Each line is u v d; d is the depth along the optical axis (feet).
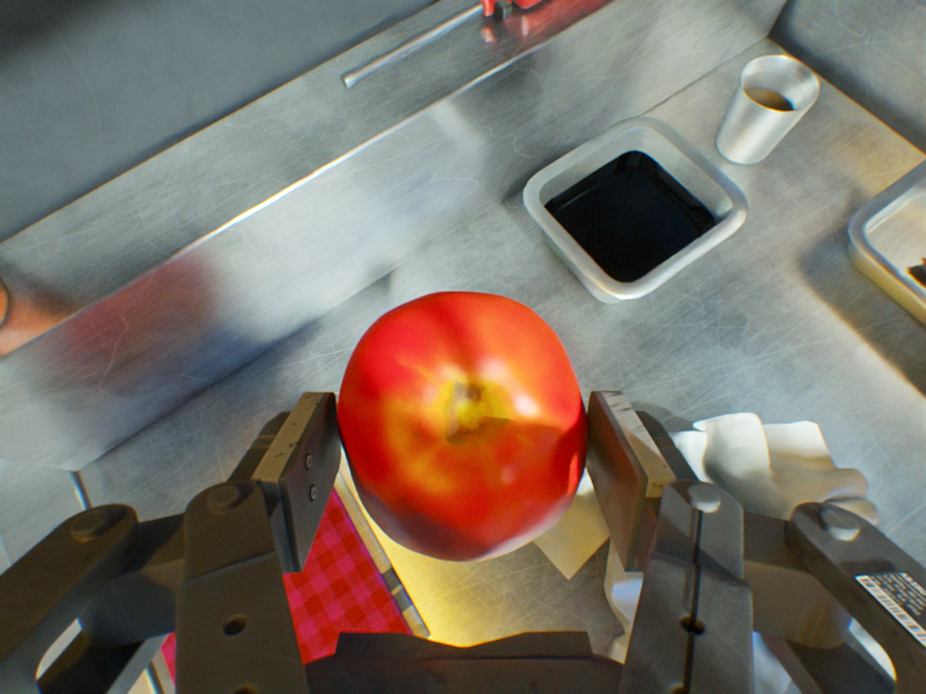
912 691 0.193
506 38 1.342
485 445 0.340
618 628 1.357
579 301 1.701
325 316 1.745
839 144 1.854
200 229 1.190
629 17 1.451
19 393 1.209
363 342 0.389
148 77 1.144
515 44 1.332
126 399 1.469
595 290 1.644
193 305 1.329
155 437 1.632
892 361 1.559
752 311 1.648
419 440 0.340
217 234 1.191
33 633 0.201
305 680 0.166
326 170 1.236
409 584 1.430
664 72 1.807
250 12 1.164
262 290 1.448
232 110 1.326
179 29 1.105
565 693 0.181
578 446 0.372
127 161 1.267
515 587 1.410
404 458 0.338
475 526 0.332
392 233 1.605
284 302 1.555
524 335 0.368
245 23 1.176
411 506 0.336
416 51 1.347
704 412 1.544
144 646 0.266
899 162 1.810
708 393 1.564
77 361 1.240
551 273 1.745
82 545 0.244
